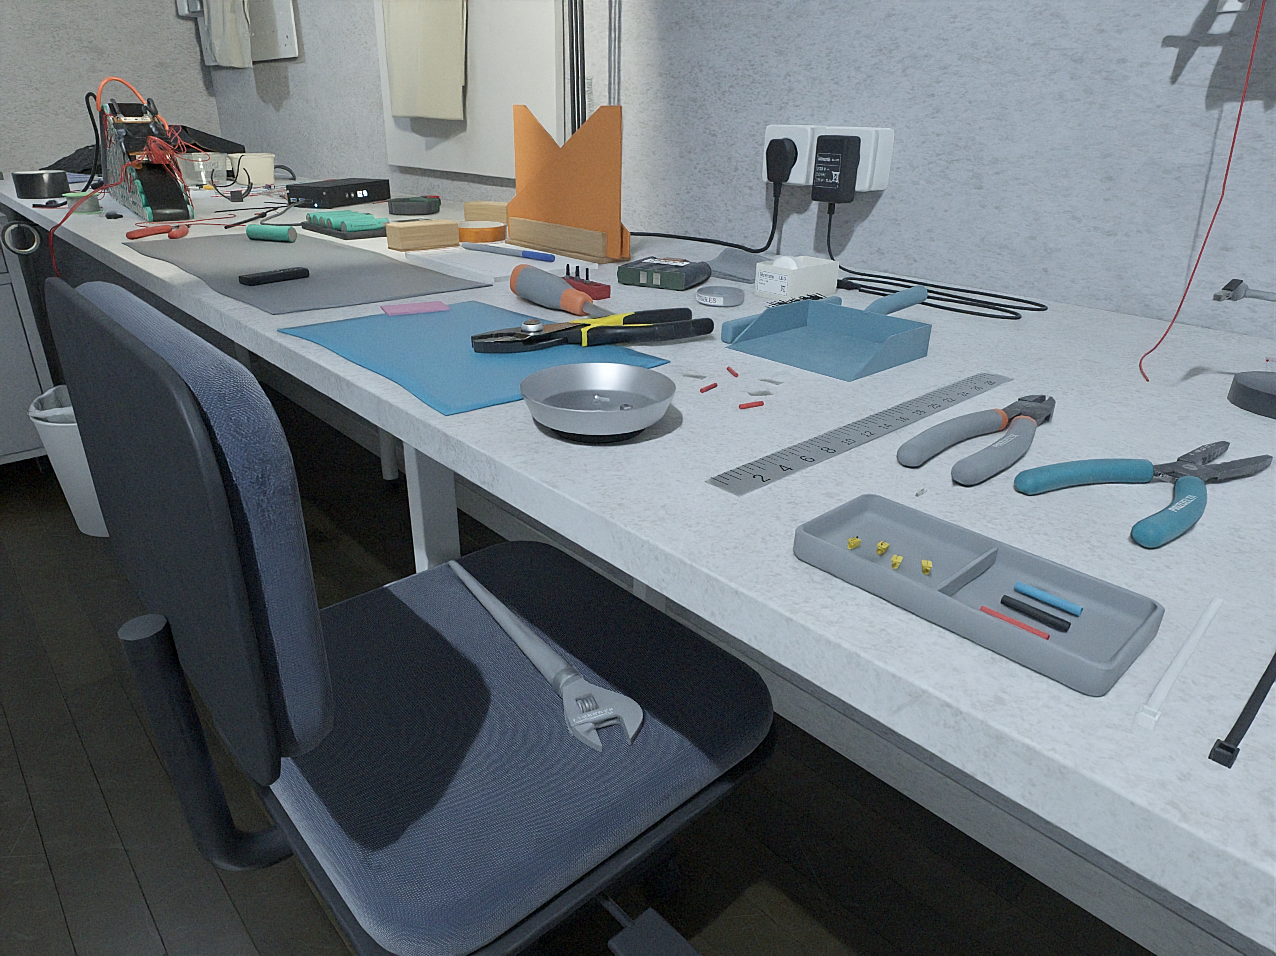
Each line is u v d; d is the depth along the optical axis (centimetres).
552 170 105.6
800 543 34.6
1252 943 88.7
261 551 36.1
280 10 201.8
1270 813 22.5
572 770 60.7
